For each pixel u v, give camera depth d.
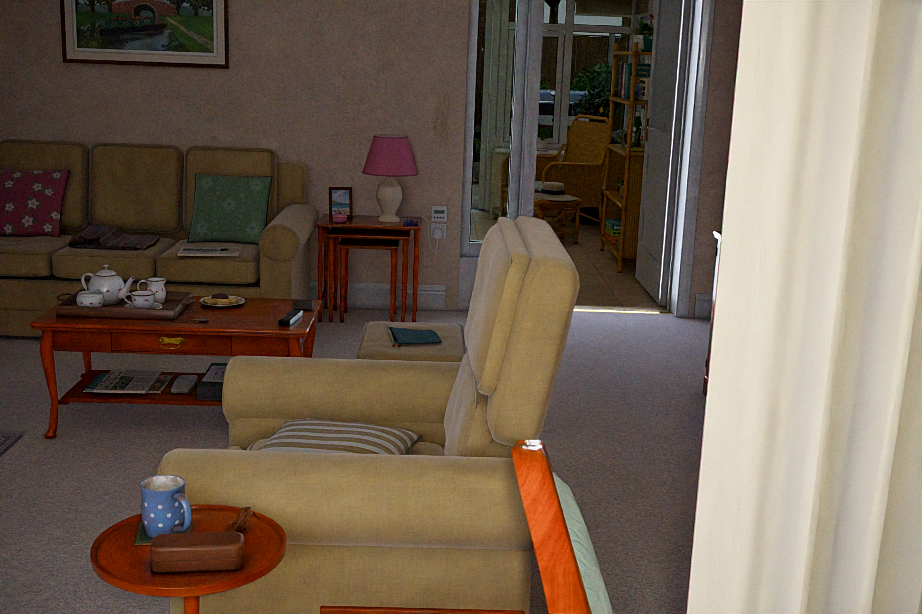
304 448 2.564
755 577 0.726
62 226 5.835
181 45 5.960
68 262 5.286
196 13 5.923
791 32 0.642
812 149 0.666
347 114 6.079
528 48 6.017
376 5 5.950
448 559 2.296
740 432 0.699
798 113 0.653
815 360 0.679
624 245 7.579
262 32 5.971
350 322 5.966
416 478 2.236
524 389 2.288
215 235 5.619
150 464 3.869
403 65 6.025
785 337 0.692
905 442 0.710
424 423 2.940
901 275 0.654
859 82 0.636
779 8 0.640
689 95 6.209
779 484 0.714
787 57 0.645
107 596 2.945
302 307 4.299
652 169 7.043
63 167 5.785
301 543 2.261
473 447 2.390
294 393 2.904
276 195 5.903
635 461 4.078
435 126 6.103
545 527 1.064
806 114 0.659
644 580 3.152
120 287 4.212
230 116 6.069
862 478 0.696
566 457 4.091
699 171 6.170
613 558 3.283
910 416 0.705
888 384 0.668
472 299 2.691
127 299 4.321
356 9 5.953
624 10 9.836
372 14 5.960
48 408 4.408
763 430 0.698
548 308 2.250
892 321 0.663
